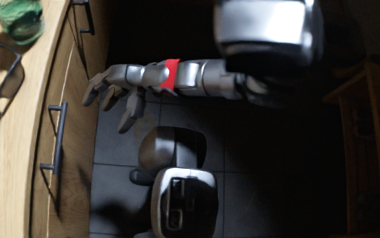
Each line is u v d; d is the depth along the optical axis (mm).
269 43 181
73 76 644
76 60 652
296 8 179
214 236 1223
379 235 1051
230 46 200
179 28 1451
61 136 477
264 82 293
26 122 382
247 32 178
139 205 1193
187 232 449
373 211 1249
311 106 1498
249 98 397
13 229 339
